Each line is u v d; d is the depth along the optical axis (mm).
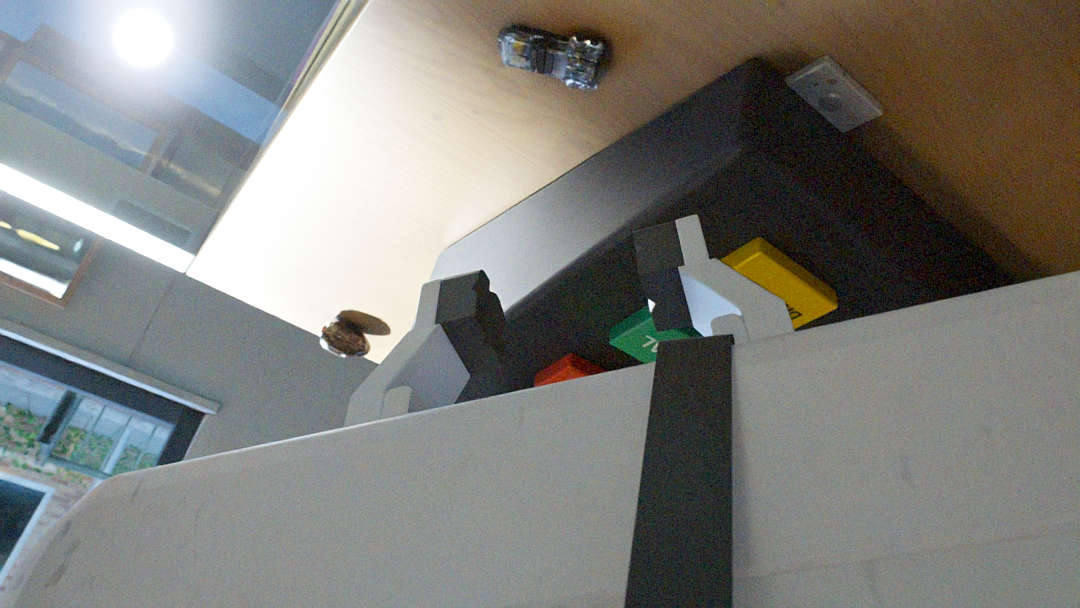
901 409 101
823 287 259
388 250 432
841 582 91
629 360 313
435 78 288
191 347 2179
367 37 277
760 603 92
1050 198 259
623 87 266
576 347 310
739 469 103
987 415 97
